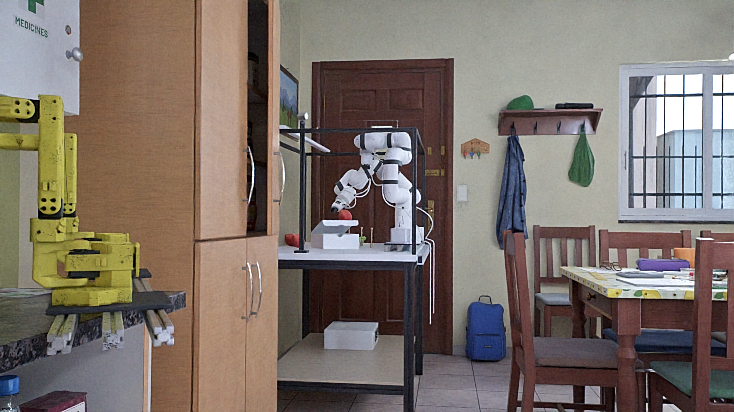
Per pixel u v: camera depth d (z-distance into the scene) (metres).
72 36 1.562
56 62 1.499
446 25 4.512
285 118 4.178
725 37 4.279
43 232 0.750
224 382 1.879
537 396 3.480
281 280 4.150
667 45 4.324
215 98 1.792
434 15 4.524
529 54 4.438
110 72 1.720
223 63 1.856
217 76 1.807
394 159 3.100
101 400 1.089
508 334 4.436
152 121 1.703
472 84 4.485
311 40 4.635
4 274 1.556
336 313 4.595
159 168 1.699
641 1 4.348
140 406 1.080
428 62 4.510
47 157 0.747
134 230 1.706
